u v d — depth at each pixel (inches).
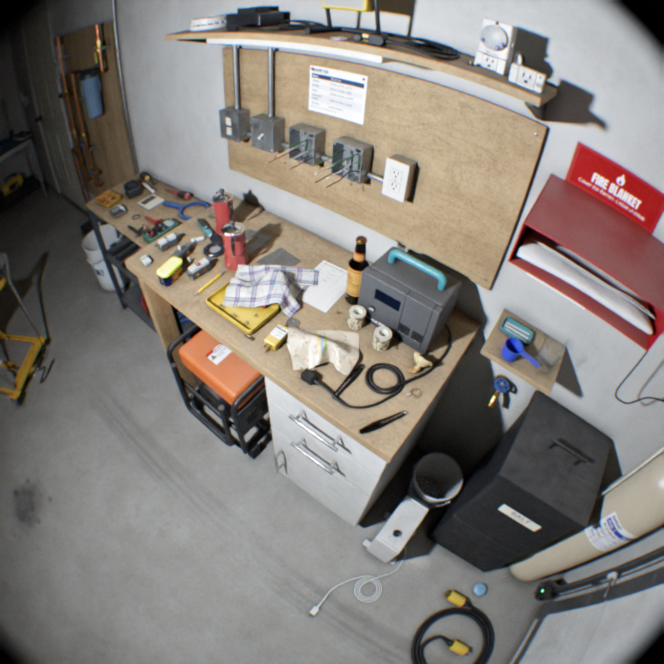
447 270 46.72
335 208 51.12
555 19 20.77
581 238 23.83
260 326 45.36
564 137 27.86
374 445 37.03
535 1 20.67
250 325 45.62
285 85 42.67
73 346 85.99
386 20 30.57
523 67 20.66
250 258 53.39
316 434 42.64
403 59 24.12
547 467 39.91
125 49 55.92
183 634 49.62
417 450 74.62
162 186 74.15
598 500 39.85
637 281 21.42
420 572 59.22
